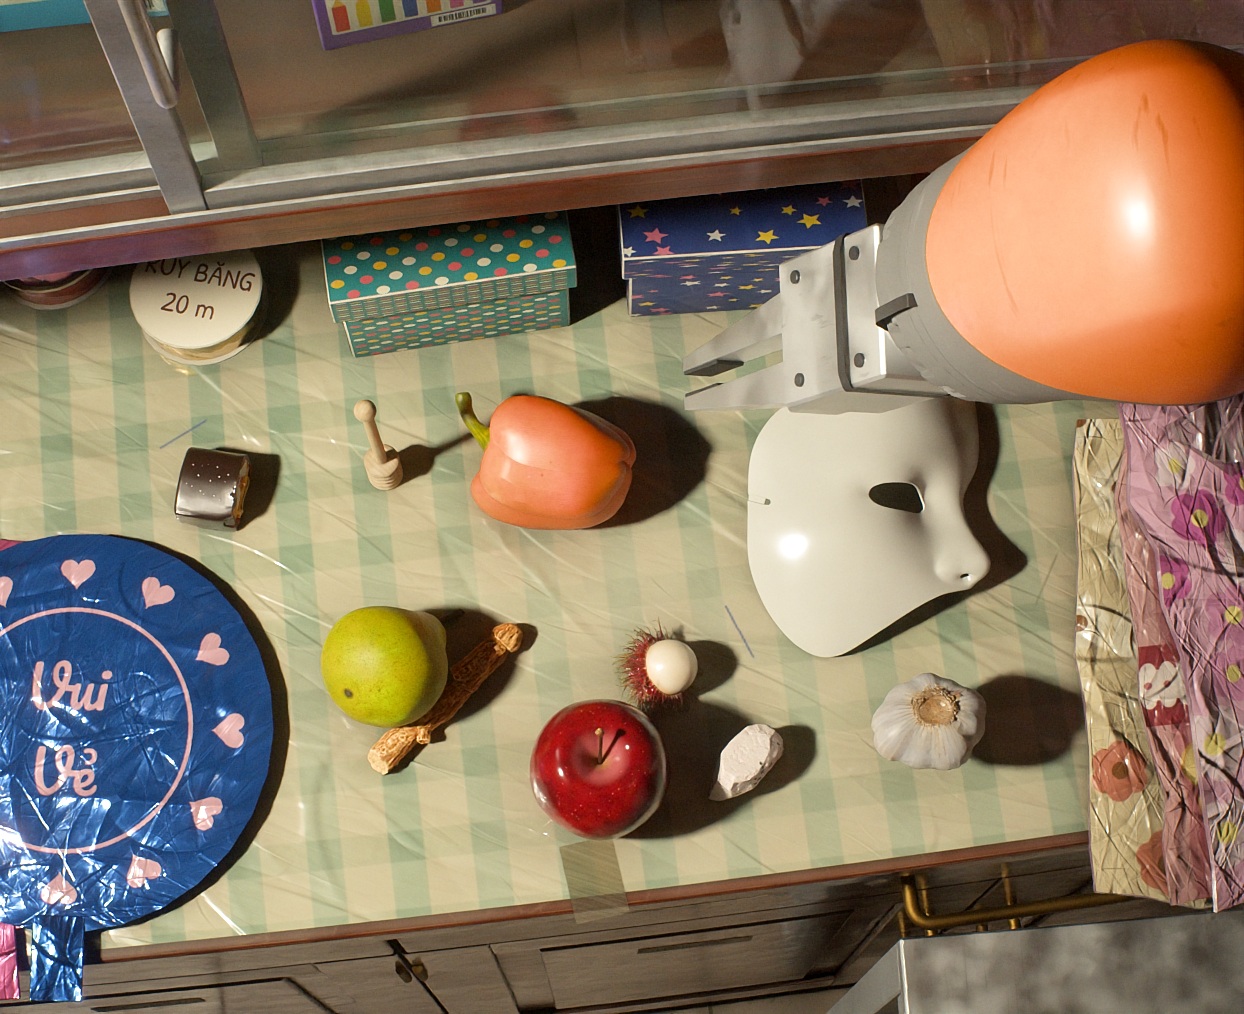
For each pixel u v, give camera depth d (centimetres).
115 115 94.6
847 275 92.6
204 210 92.7
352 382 132.5
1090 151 71.8
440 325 130.4
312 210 93.2
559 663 127.3
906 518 126.3
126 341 133.4
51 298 133.2
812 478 126.3
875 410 98.2
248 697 125.4
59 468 131.0
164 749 124.4
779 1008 205.8
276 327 133.6
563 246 125.0
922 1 96.2
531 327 132.8
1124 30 95.8
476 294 125.9
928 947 130.0
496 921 123.1
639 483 130.6
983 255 77.7
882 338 90.3
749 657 127.4
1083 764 125.4
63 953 120.9
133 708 125.1
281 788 125.1
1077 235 72.5
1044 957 129.7
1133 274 71.2
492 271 124.5
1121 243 71.2
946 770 125.3
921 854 123.9
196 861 122.6
